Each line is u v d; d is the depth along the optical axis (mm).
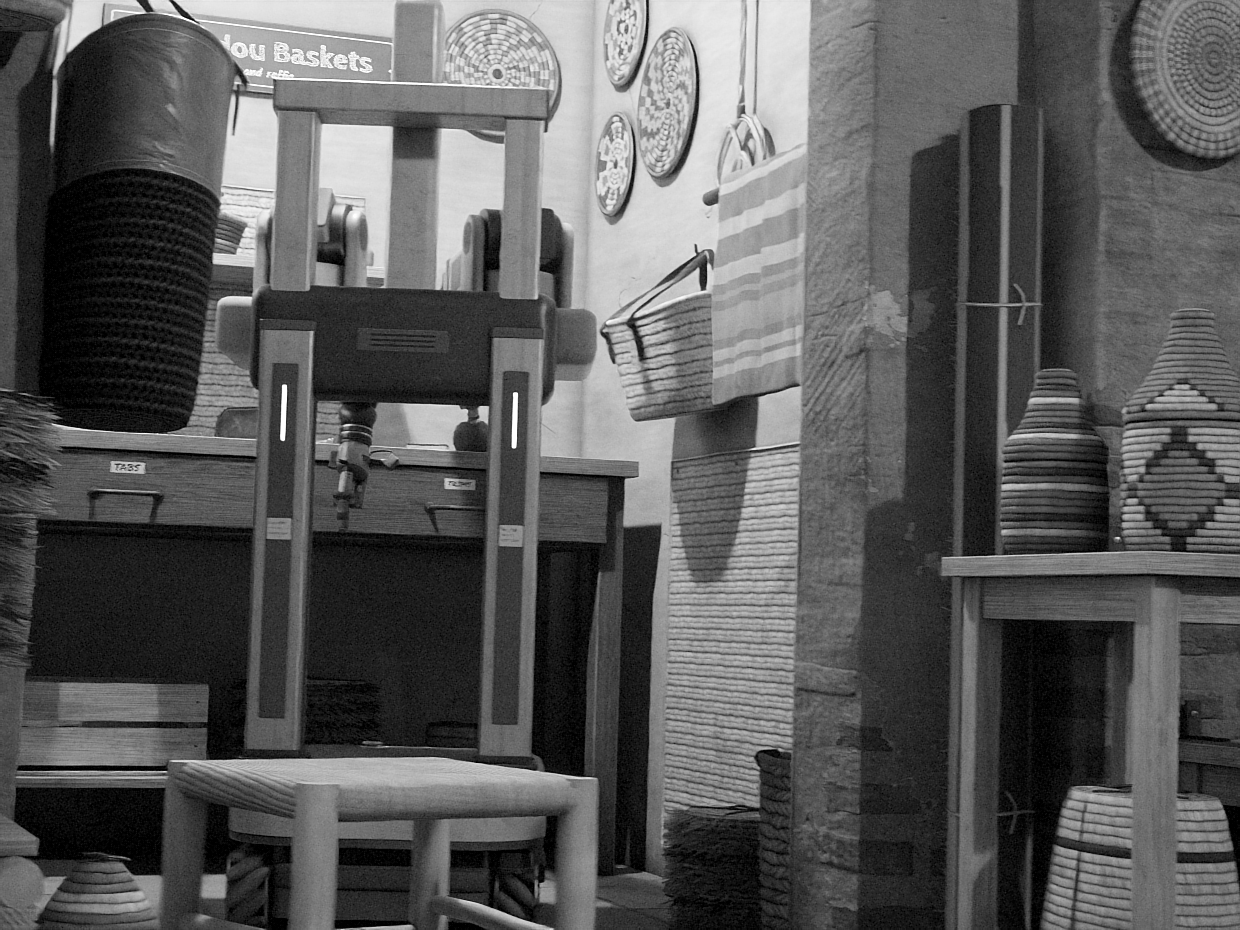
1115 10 2929
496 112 3453
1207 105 2917
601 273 4803
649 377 4023
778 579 3863
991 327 2863
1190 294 2944
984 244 2875
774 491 3898
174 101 2484
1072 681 2911
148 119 2474
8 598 2161
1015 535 2688
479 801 1937
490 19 4835
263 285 3437
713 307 3744
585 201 4905
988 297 2868
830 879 2979
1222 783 2763
